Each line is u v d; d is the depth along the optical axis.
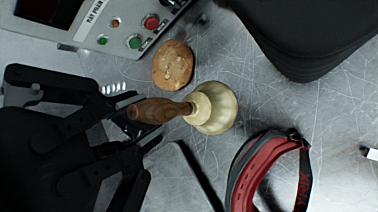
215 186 0.280
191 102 0.224
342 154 0.190
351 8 0.077
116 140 0.410
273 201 0.232
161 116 0.164
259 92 0.244
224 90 0.261
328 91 0.198
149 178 0.137
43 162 0.090
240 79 0.258
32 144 0.082
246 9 0.106
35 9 0.181
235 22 0.259
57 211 0.085
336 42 0.082
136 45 0.308
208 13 0.283
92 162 0.111
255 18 0.103
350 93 0.185
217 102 0.243
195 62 0.297
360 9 0.076
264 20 0.100
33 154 0.087
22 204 0.076
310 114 0.209
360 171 0.181
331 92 0.196
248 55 0.251
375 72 0.173
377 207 0.174
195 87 0.298
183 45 0.298
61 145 0.101
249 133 0.252
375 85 0.174
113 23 0.249
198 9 0.292
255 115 0.247
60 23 0.210
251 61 0.249
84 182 0.094
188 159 0.307
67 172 0.096
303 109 0.214
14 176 0.078
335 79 0.193
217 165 0.279
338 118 0.192
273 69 0.233
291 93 0.221
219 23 0.273
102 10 0.229
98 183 0.108
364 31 0.076
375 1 0.073
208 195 0.287
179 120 0.316
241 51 0.256
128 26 0.277
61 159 0.097
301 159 0.208
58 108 0.616
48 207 0.083
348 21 0.078
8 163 0.078
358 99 0.181
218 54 0.276
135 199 0.120
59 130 0.097
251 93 0.250
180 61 0.301
